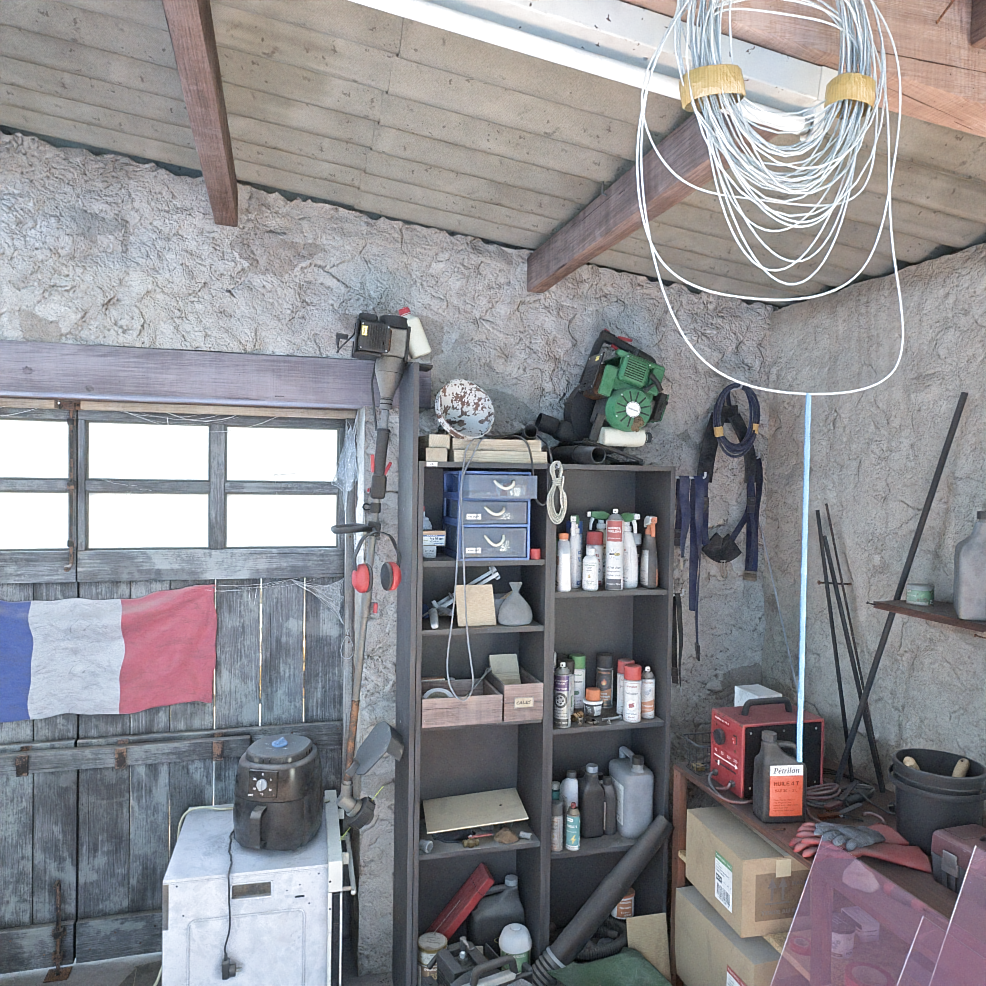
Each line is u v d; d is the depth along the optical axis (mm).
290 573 3112
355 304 2859
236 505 3085
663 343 3184
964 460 2376
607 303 3111
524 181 2376
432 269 2925
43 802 2928
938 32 1240
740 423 3184
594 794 2872
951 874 1951
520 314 3014
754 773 2380
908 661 2582
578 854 2779
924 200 2135
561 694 2755
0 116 2465
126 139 2546
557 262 2686
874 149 1162
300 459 3145
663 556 2869
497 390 3007
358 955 2925
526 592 2909
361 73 1894
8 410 2838
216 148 2072
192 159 2611
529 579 2875
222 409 2966
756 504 3277
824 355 2985
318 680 3180
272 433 3113
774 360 3295
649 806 2888
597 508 3057
